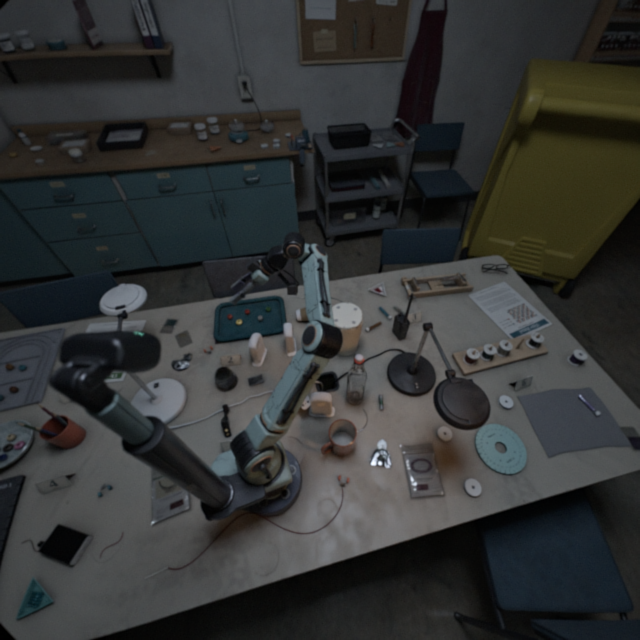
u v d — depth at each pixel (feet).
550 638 2.421
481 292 4.675
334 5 6.502
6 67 6.048
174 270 8.475
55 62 6.189
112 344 1.073
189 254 8.046
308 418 3.405
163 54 5.959
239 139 6.794
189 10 6.102
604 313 7.735
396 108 8.261
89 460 3.093
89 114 6.883
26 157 6.224
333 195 8.179
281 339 4.073
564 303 7.931
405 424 3.380
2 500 2.830
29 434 3.223
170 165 6.336
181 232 7.555
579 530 3.549
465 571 4.503
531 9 7.408
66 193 6.370
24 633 2.294
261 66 6.965
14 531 2.720
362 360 2.946
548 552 3.415
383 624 4.142
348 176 8.637
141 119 7.121
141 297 3.306
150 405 3.373
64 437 3.008
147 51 5.880
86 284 4.438
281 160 6.887
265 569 2.578
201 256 8.174
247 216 7.663
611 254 9.231
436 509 2.873
